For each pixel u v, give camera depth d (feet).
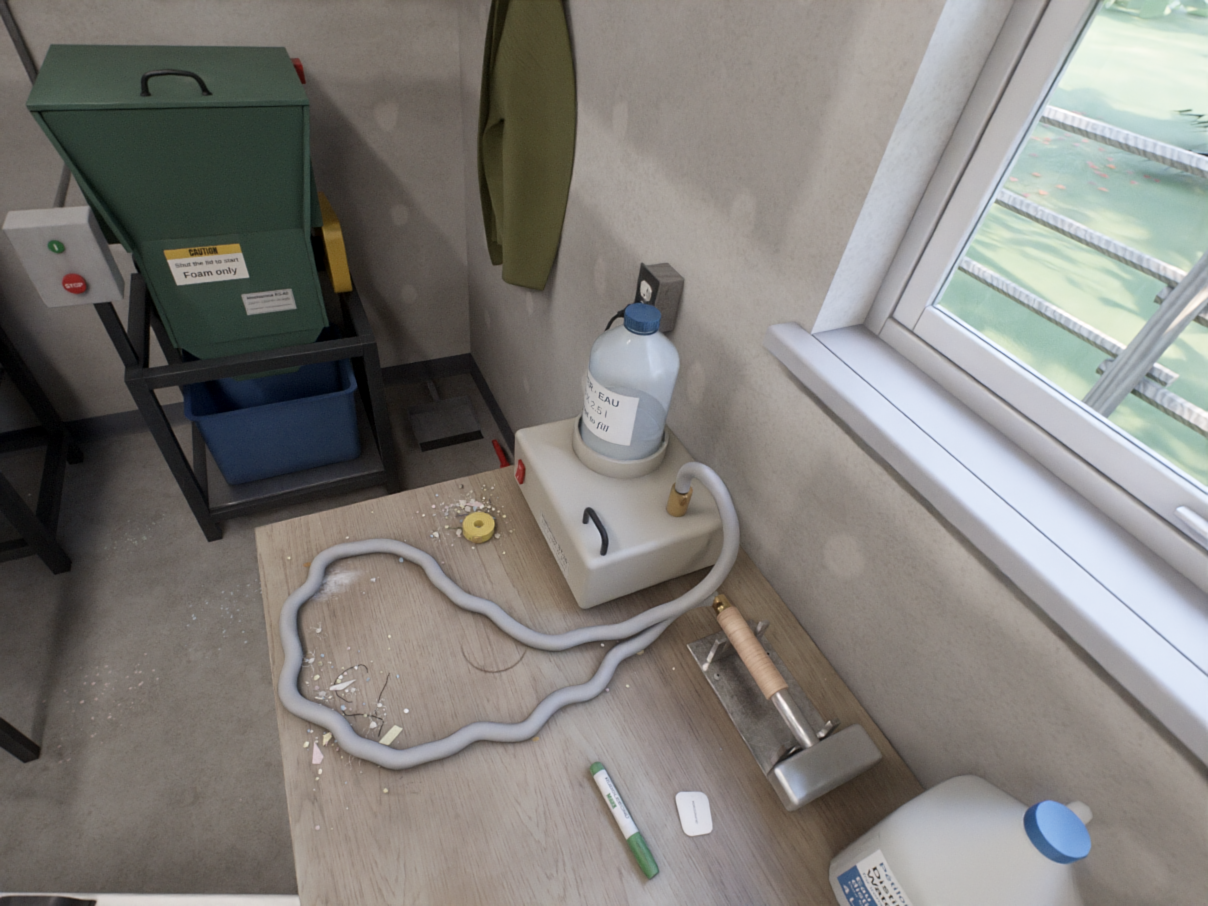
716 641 2.889
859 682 3.026
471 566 3.266
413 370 8.540
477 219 6.988
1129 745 1.959
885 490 2.608
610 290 4.453
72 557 6.217
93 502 6.707
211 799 4.863
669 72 3.272
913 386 2.569
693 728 2.784
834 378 2.550
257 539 3.246
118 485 6.901
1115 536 2.072
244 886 4.500
